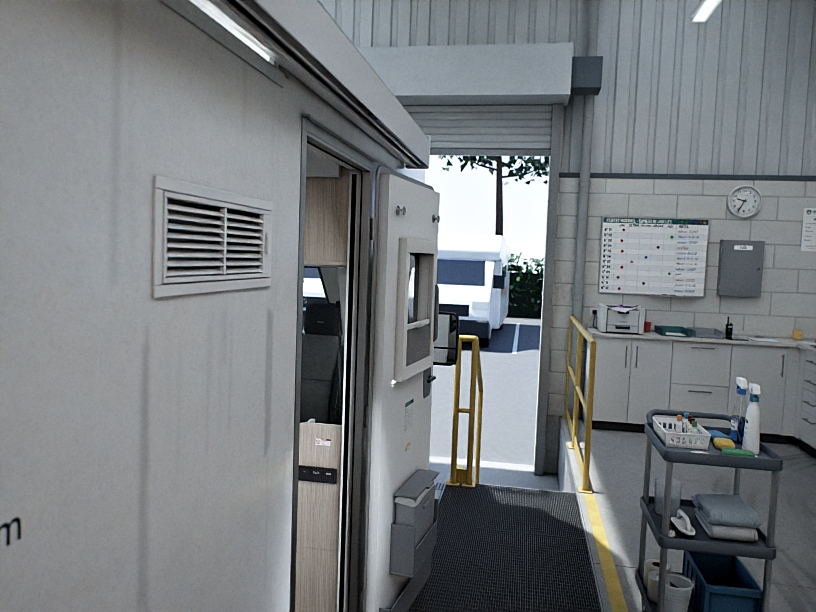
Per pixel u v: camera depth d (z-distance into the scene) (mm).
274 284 1548
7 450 761
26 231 774
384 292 2475
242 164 1345
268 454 1563
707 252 6319
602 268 6505
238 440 1391
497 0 6584
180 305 1129
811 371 5567
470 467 4523
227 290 1294
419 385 2968
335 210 2501
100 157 900
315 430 2568
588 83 6071
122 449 983
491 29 6634
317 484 2581
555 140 6425
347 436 2508
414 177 3353
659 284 6419
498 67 6128
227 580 1370
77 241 862
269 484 1579
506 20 6581
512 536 3742
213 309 1250
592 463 5150
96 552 934
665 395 6038
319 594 2608
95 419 917
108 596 966
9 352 757
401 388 2722
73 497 879
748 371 5898
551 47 6033
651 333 6226
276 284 1561
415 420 2939
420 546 2750
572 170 6559
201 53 1158
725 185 6271
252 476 1474
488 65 6143
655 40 6367
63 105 825
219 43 1222
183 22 1094
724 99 6270
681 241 6358
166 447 1106
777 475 2426
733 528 2548
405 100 6507
